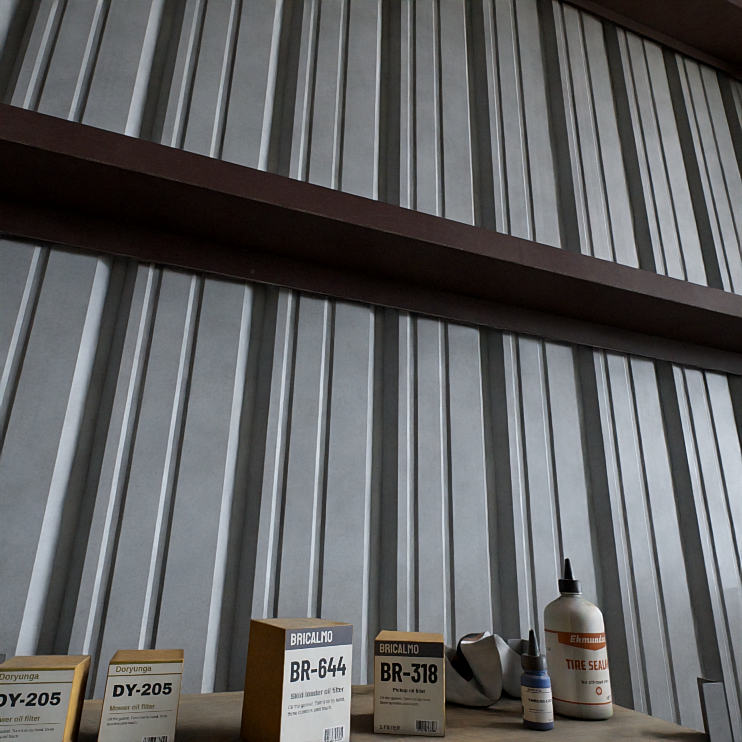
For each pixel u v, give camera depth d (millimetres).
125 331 1131
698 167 2061
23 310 1074
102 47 1304
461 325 1442
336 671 607
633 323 1611
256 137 1386
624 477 1488
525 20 1943
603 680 728
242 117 1388
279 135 1452
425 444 1300
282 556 1108
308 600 1101
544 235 1655
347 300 1340
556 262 1355
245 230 1202
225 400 1160
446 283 1408
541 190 1709
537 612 1276
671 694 1345
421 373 1354
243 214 1147
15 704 516
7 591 931
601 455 1491
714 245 1952
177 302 1186
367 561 1187
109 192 1088
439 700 640
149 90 1352
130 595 993
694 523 1539
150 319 1159
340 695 603
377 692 650
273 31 1512
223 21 1457
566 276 1360
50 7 1286
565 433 1460
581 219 1736
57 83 1236
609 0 2123
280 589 1088
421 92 1647
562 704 728
